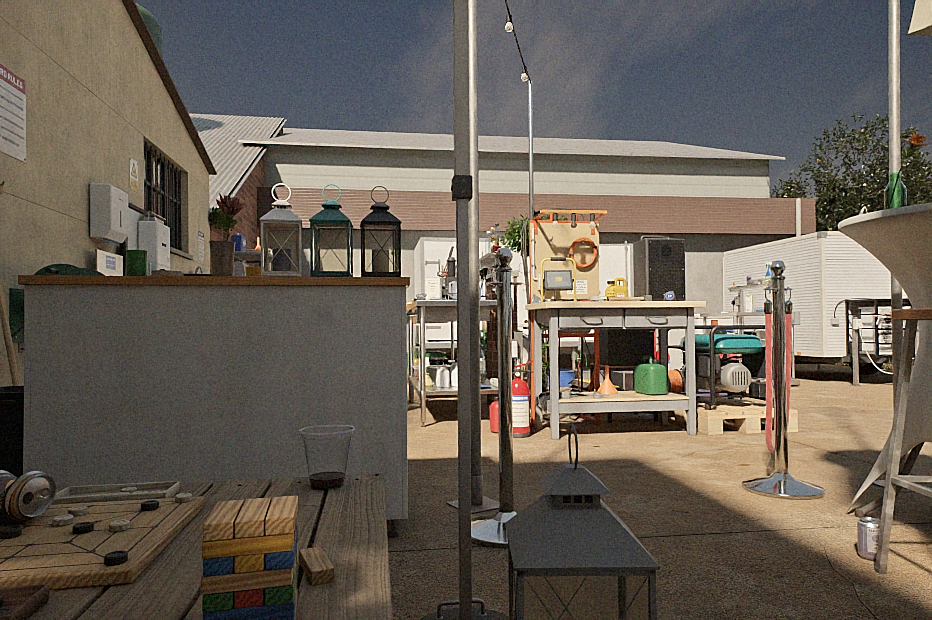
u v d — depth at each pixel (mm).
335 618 605
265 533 567
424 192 10248
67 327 2008
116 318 2029
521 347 4482
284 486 1107
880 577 1830
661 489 2784
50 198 3594
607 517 1083
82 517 889
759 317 8832
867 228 2236
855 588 1753
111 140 4427
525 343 8906
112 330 2027
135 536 803
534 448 3724
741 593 1716
